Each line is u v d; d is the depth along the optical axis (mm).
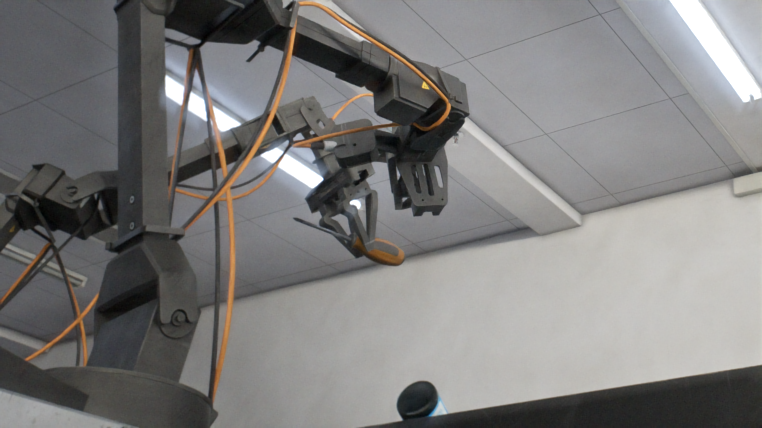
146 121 710
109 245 689
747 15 3238
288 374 4792
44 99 3742
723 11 3223
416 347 4473
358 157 1015
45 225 1075
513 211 4303
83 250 4873
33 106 3784
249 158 808
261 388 4828
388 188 4277
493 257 4570
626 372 3835
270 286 5204
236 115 3809
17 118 3859
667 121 3784
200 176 4220
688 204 4180
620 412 690
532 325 4211
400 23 3310
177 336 635
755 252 3868
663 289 3982
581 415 704
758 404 642
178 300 642
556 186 4232
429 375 4334
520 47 3408
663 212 4222
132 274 659
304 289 5117
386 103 930
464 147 3859
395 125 1001
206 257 4913
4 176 4253
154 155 704
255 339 5074
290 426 4574
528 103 3699
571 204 4367
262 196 4361
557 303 4215
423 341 4474
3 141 4008
